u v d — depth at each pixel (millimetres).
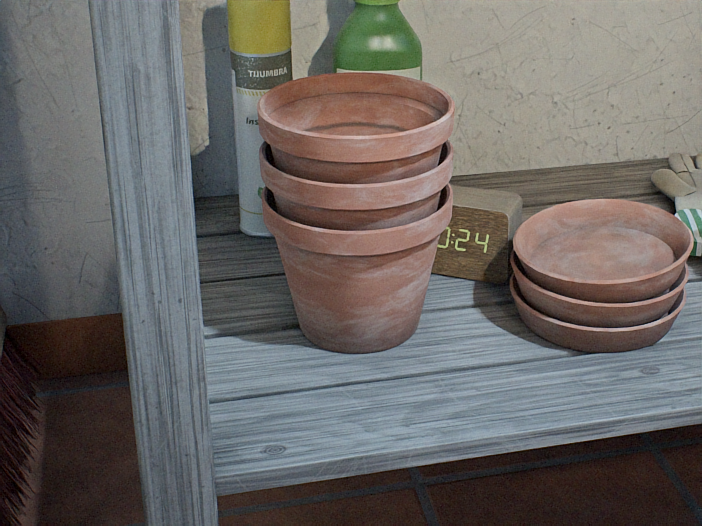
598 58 1286
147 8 652
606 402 882
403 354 939
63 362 1250
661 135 1346
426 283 946
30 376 1206
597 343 939
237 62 1064
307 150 844
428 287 1043
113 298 1240
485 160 1297
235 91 1079
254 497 1082
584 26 1266
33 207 1178
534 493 1098
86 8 1117
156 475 771
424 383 900
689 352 952
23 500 1070
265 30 1047
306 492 1091
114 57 657
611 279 957
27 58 1120
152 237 705
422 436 837
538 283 952
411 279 916
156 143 683
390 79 965
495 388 896
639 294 927
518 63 1262
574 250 1005
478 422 854
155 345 734
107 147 677
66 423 1181
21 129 1144
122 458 1131
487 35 1239
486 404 876
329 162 849
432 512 1069
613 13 1269
